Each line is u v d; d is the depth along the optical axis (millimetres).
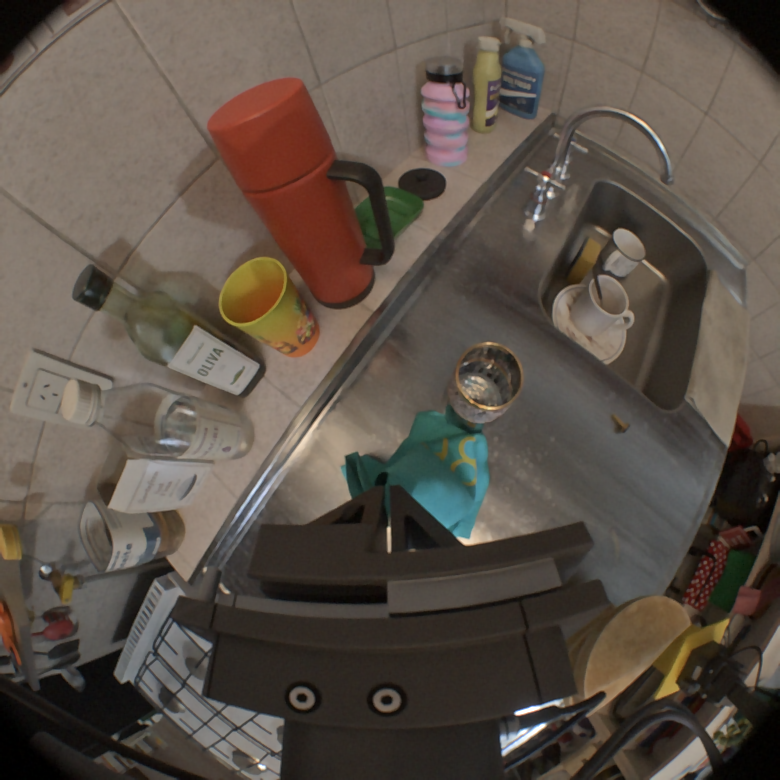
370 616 61
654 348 509
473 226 463
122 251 203
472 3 229
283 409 392
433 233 423
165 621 401
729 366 335
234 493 377
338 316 411
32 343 154
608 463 355
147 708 344
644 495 333
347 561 67
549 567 60
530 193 467
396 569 64
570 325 512
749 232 295
